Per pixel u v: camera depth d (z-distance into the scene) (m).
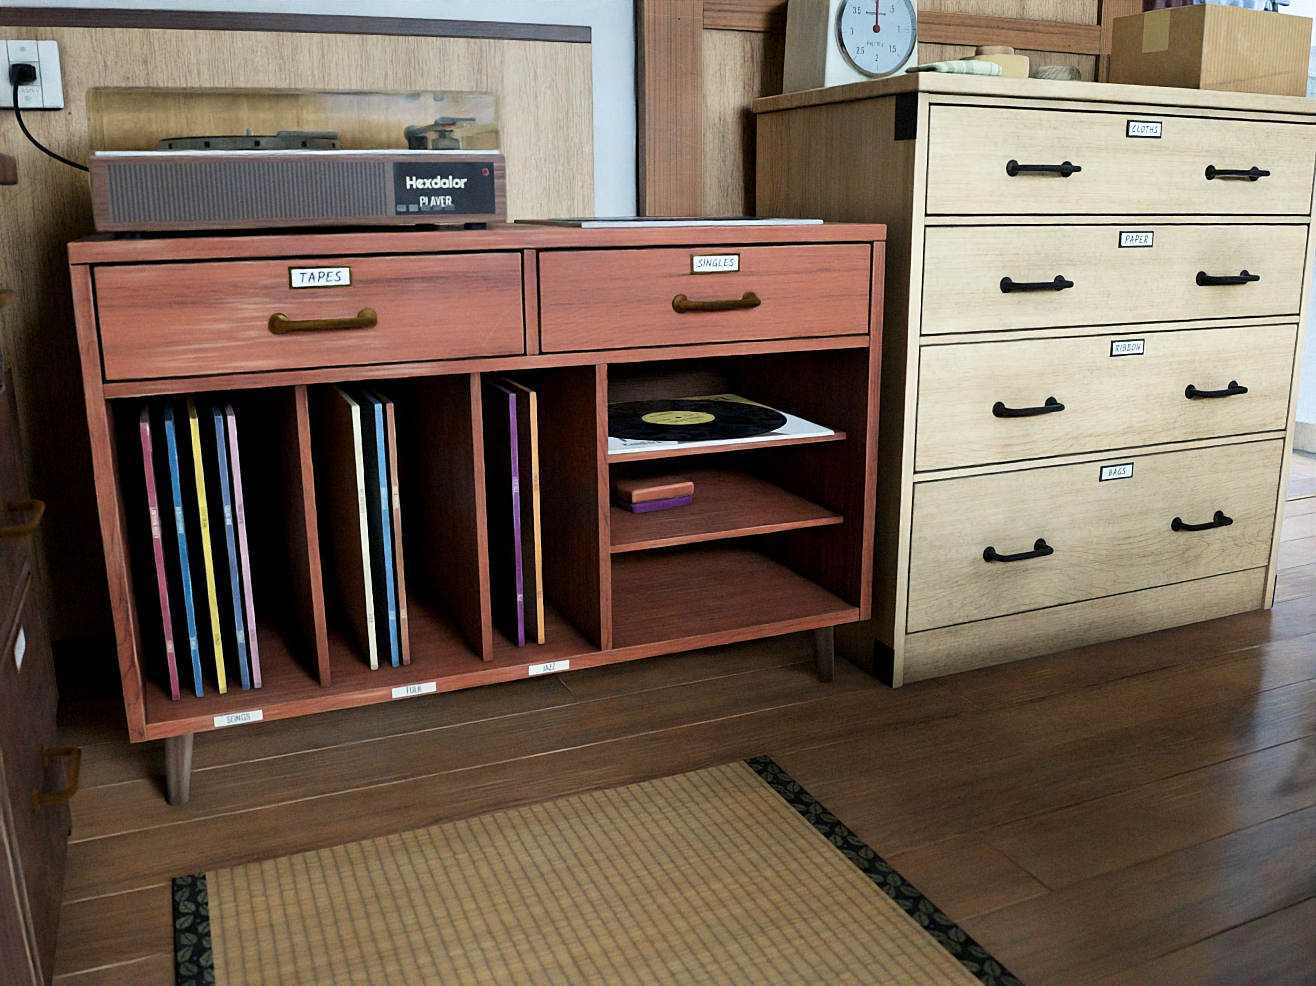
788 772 1.338
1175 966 0.982
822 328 1.415
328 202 1.180
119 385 1.116
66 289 1.494
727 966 0.990
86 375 1.100
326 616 1.516
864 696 1.542
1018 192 1.466
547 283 1.265
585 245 1.270
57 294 1.491
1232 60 1.583
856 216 1.525
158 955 1.008
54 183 1.461
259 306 1.151
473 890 1.103
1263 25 1.597
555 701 1.534
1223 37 1.566
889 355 1.489
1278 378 1.736
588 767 1.355
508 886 1.110
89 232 1.490
